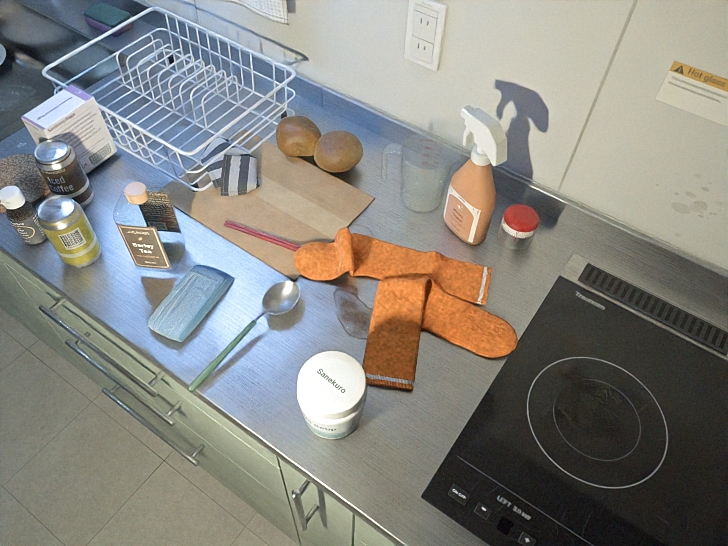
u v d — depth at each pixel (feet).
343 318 3.139
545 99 3.140
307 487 2.838
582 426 2.801
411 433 2.775
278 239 3.409
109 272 3.282
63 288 3.212
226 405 2.835
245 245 3.401
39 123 3.317
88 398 5.803
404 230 3.518
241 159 3.685
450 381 2.939
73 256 3.175
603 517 2.557
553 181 3.470
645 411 2.854
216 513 5.196
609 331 3.118
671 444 2.759
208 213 3.539
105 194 3.631
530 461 2.695
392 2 3.298
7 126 4.904
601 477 2.660
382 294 3.177
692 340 3.097
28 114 3.361
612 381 2.945
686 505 2.596
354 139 3.671
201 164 3.713
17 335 6.200
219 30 4.343
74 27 4.689
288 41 3.994
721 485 2.652
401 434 2.771
